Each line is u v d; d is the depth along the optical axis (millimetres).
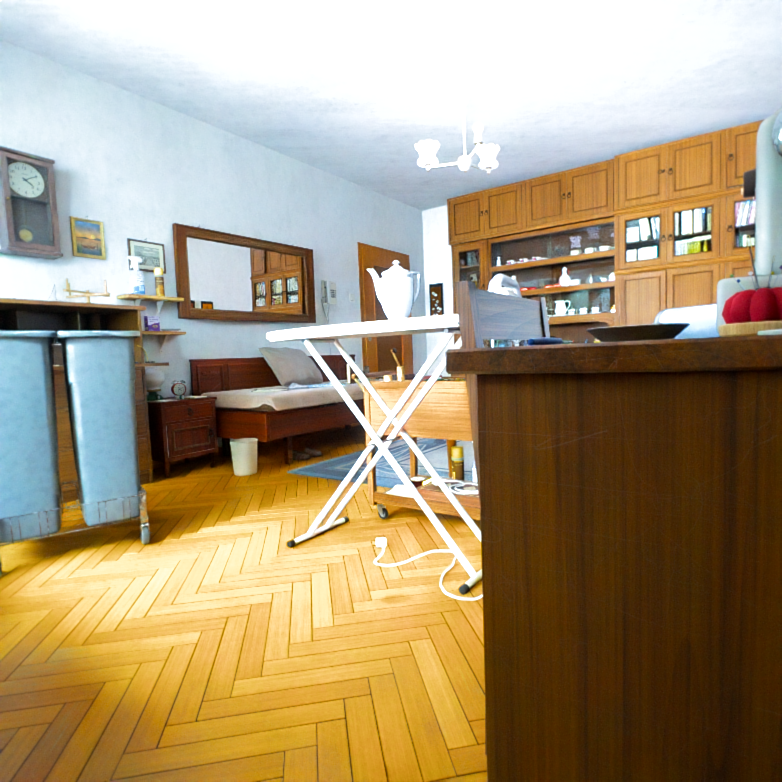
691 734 397
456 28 2869
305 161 4711
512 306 1024
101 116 3252
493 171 5162
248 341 4236
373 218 5632
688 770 400
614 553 419
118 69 3138
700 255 4387
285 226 4560
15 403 1787
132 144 3418
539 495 452
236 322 4134
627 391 402
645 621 409
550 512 447
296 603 1511
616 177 4716
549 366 420
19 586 1705
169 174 3639
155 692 1125
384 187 5522
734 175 4176
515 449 461
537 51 3120
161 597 1584
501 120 4032
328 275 5036
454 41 2988
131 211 3418
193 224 3802
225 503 2613
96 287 3240
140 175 3466
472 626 1346
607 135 4395
